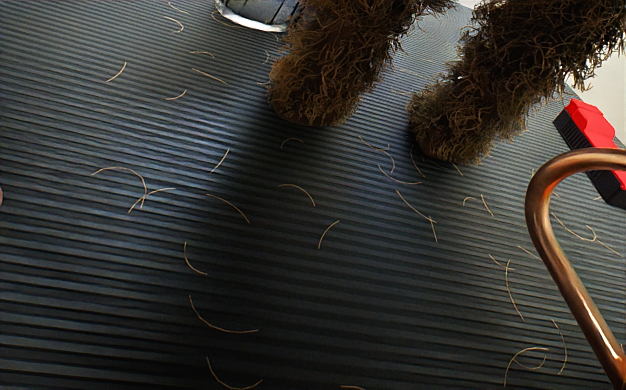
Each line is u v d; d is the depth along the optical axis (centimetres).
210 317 14.6
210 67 28.6
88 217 16.1
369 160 26.0
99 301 13.8
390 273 19.1
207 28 33.5
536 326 19.5
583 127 38.8
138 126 21.3
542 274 22.7
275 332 14.9
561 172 16.8
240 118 24.9
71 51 24.6
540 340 18.9
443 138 27.1
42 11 27.1
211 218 18.1
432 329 17.4
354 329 16.1
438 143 27.2
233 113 25.1
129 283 14.6
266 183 21.1
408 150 28.6
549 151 36.9
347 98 25.4
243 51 32.3
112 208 16.8
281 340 14.8
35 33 24.8
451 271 20.5
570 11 22.0
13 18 25.3
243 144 23.0
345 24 22.2
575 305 15.8
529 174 32.0
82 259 14.7
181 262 15.9
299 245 18.6
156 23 31.1
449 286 19.7
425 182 26.1
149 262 15.5
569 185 32.8
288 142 24.6
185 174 19.7
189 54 29.1
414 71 41.7
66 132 19.3
